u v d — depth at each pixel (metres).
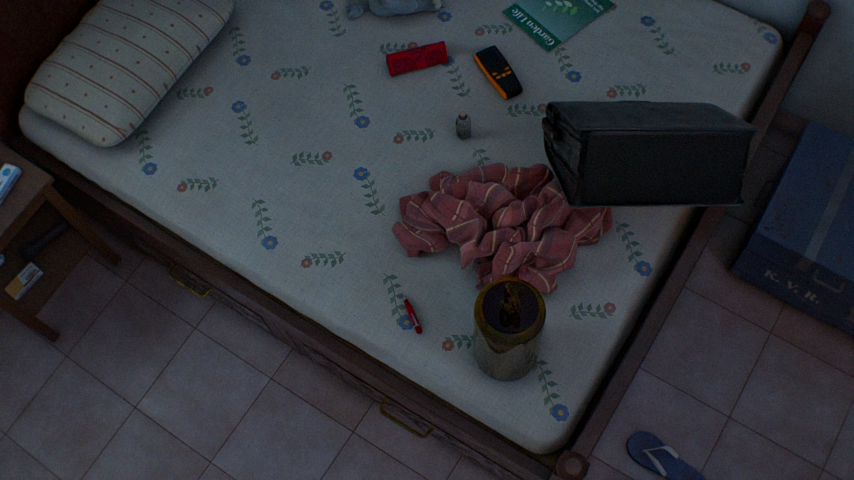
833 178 2.283
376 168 2.159
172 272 2.634
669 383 2.382
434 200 1.989
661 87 2.206
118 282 2.630
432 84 2.255
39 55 2.356
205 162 2.197
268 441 2.382
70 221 2.349
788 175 2.295
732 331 2.436
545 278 1.942
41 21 2.299
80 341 2.550
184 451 2.382
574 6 2.337
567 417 1.854
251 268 2.078
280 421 2.405
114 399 2.462
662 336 2.445
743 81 2.202
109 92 2.168
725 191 1.855
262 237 2.101
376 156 2.174
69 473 2.370
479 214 2.037
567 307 1.958
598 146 1.774
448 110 2.216
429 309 1.977
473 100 2.223
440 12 2.361
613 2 2.344
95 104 2.164
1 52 2.227
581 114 1.848
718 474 2.260
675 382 2.382
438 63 2.270
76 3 2.383
